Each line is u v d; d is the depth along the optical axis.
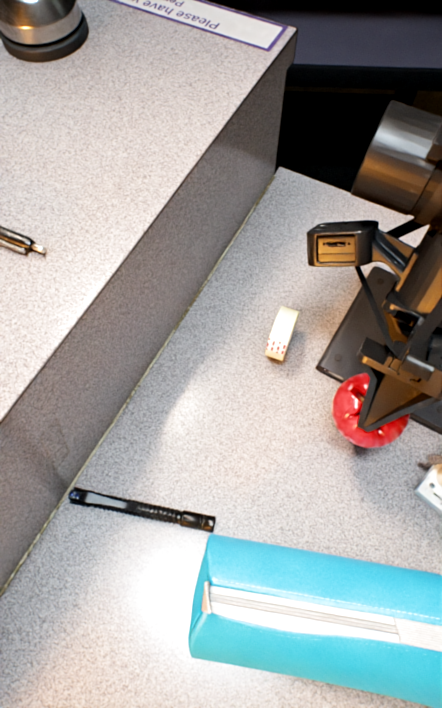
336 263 0.350
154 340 0.500
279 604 0.368
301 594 0.371
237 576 0.377
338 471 0.471
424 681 0.360
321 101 1.756
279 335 0.480
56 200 0.393
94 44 0.480
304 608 0.367
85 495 0.447
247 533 0.448
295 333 0.537
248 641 0.366
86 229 0.379
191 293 0.542
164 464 0.476
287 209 0.615
